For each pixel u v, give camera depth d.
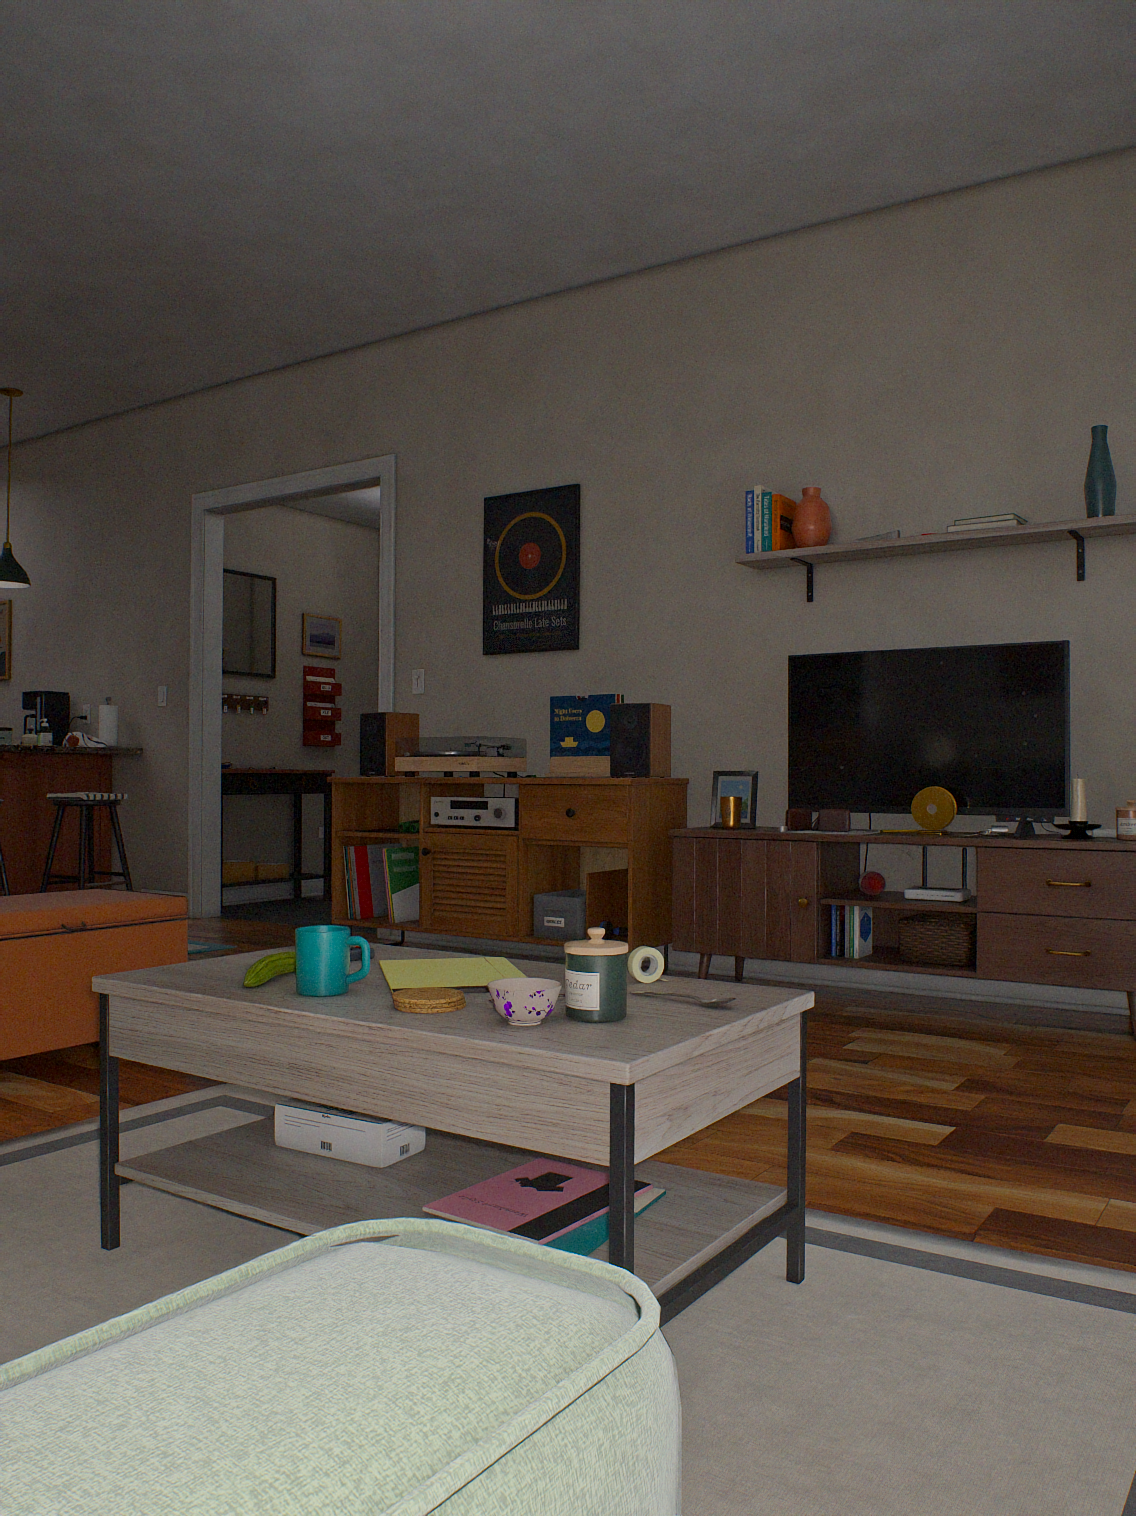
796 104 3.609
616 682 4.893
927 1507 1.205
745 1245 1.606
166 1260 1.834
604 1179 1.784
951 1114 2.669
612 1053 1.379
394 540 5.571
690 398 4.717
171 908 3.298
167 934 3.290
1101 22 3.163
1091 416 3.883
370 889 5.147
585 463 4.990
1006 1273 1.792
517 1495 0.276
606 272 4.868
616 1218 1.343
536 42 3.302
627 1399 0.320
